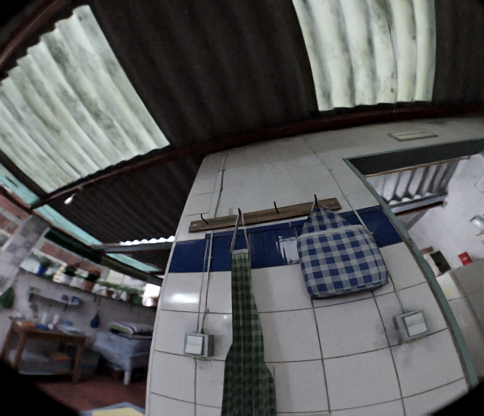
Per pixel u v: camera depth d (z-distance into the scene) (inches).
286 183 30.45
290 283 17.10
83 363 39.33
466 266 44.85
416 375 6.01
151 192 65.99
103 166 53.68
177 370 10.61
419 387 4.99
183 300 17.68
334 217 20.76
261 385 8.39
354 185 26.07
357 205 22.97
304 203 25.04
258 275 18.72
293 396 7.49
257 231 23.70
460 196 57.60
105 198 65.32
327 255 15.63
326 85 37.31
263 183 31.98
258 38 29.06
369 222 20.37
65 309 57.17
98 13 18.48
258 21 26.34
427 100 37.56
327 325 12.56
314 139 41.14
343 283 13.21
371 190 24.11
